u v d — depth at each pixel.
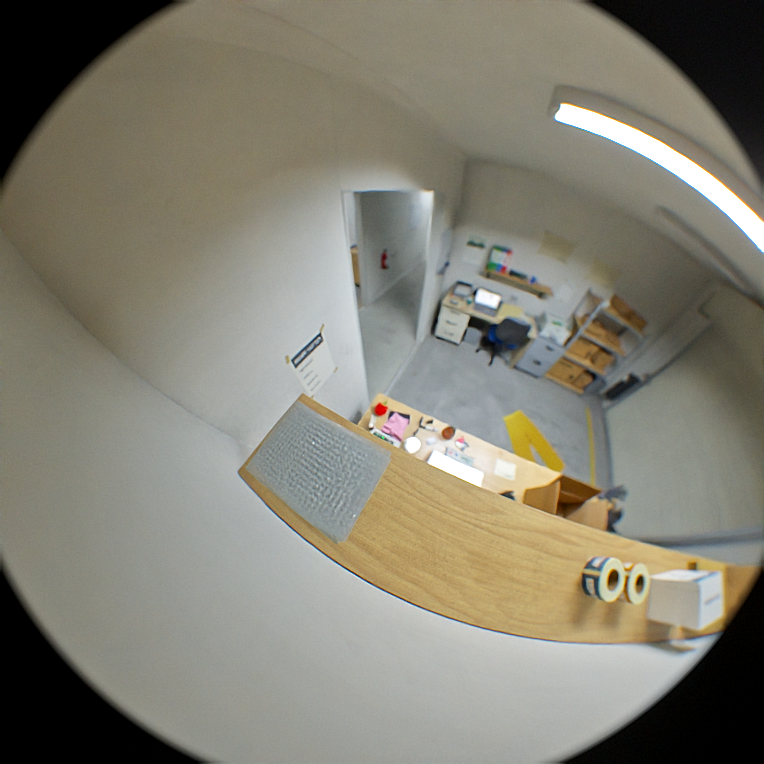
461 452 1.093
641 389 1.359
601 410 2.050
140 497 0.077
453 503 0.284
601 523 0.481
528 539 0.224
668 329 1.010
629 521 0.858
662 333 1.111
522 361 2.412
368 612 0.133
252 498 0.264
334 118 0.294
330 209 0.507
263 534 0.186
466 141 0.800
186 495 0.135
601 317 1.684
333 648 0.066
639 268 0.991
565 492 0.699
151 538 0.059
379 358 2.794
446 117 0.496
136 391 0.188
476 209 1.771
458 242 2.219
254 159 0.238
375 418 1.203
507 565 0.203
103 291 0.126
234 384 0.483
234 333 0.429
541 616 0.128
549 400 2.258
